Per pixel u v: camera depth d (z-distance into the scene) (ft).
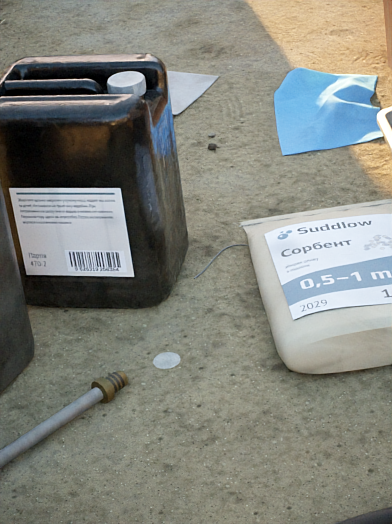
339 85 9.638
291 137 9.105
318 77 9.804
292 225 7.527
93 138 6.889
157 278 7.378
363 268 7.043
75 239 7.262
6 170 7.100
